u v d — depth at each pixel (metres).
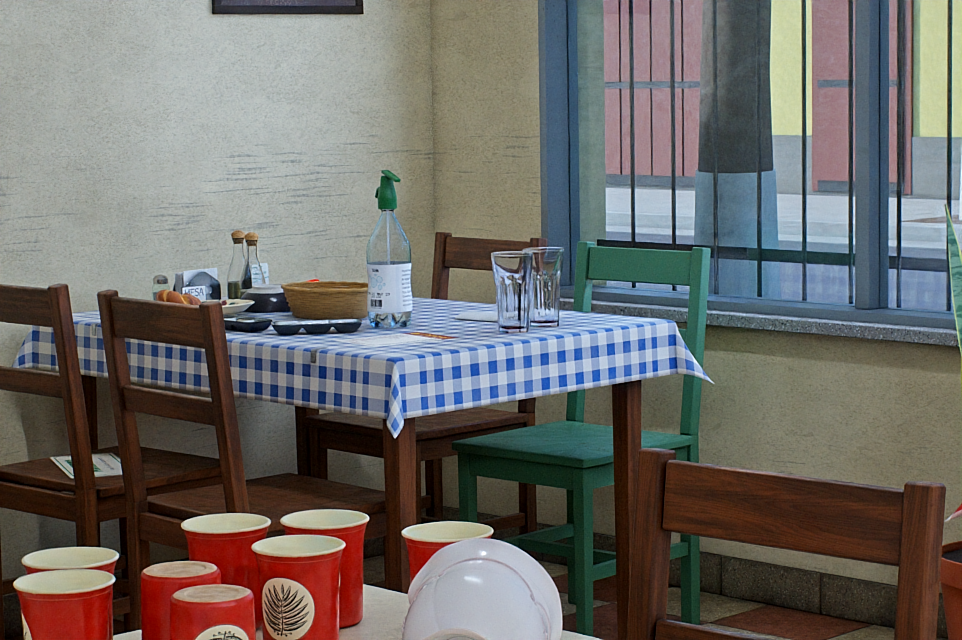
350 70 6.026
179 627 2.008
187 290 5.337
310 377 4.601
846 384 5.359
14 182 5.316
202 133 5.694
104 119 5.483
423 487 6.315
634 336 4.900
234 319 5.007
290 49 5.876
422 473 6.309
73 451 4.765
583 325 4.915
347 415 5.704
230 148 5.759
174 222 5.650
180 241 5.667
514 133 6.035
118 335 4.547
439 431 5.476
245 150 5.794
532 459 5.122
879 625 5.344
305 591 2.193
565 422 5.532
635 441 5.007
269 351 4.689
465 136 6.163
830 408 5.398
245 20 5.766
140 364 5.003
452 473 6.319
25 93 5.321
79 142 5.436
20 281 5.345
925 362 5.200
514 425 5.671
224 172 5.751
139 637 2.315
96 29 5.450
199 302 5.190
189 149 5.668
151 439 5.644
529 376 4.680
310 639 2.201
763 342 5.519
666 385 5.747
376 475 6.187
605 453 5.091
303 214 5.944
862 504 2.424
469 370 4.560
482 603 1.978
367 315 5.139
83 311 5.476
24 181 5.335
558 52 5.961
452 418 5.626
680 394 5.717
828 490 2.452
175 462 5.078
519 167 6.034
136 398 4.547
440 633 1.941
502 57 6.040
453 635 1.950
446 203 6.238
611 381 4.852
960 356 5.133
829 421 5.403
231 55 5.742
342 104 6.014
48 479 4.911
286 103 5.879
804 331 5.368
